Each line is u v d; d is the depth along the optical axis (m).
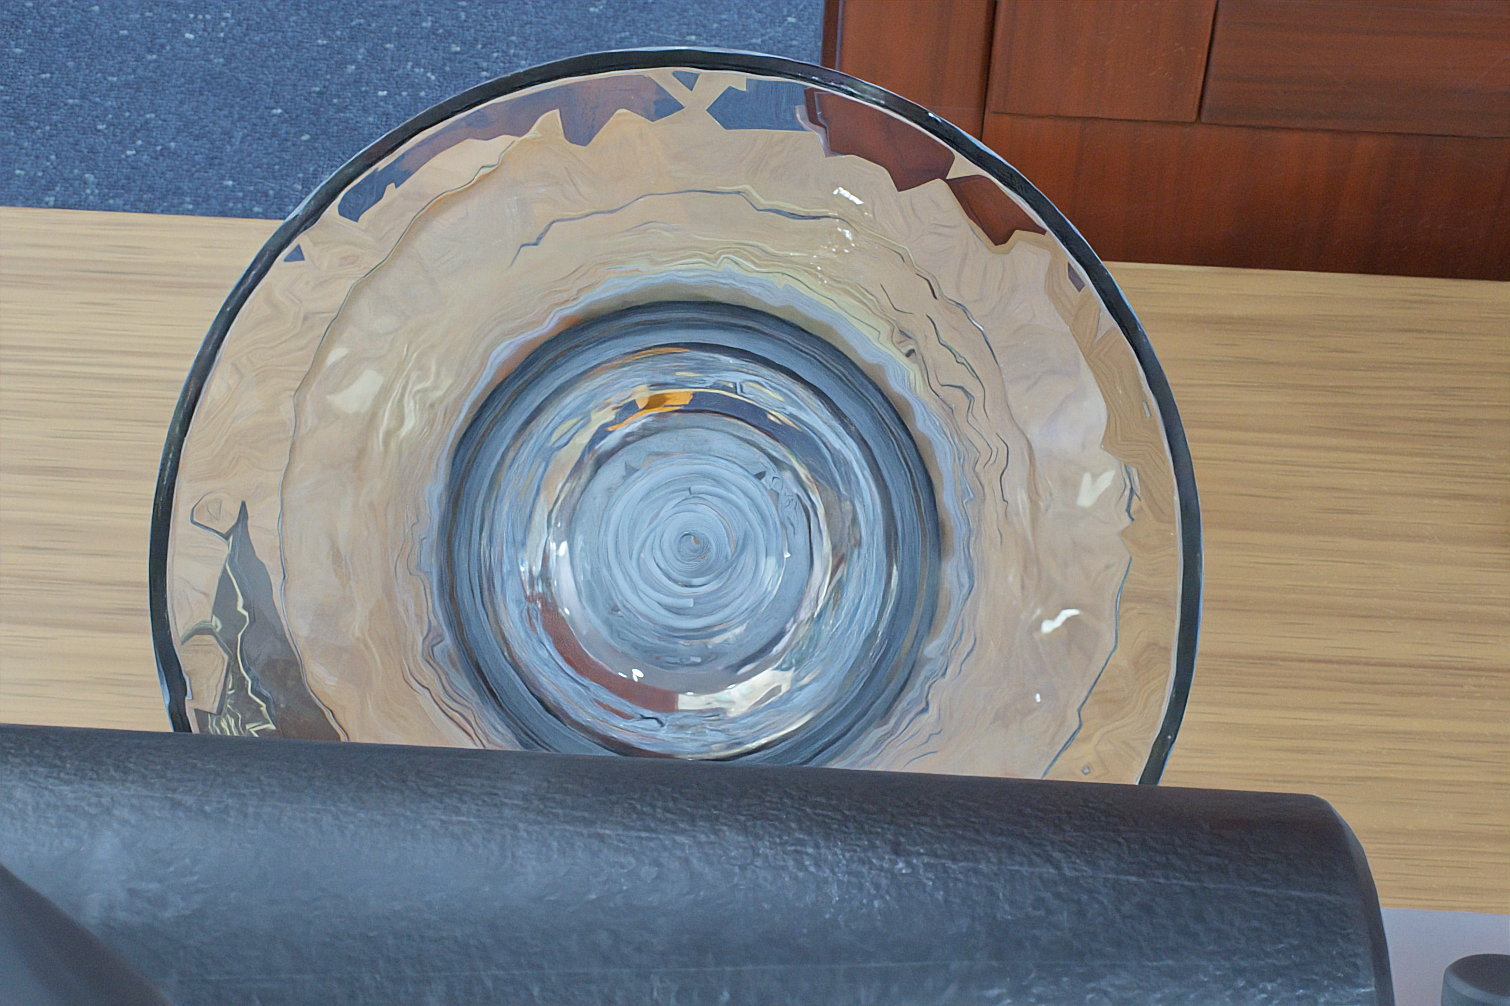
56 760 0.143
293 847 0.138
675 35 2.232
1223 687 0.774
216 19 2.230
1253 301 0.850
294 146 2.158
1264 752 0.763
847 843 0.140
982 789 0.146
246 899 0.136
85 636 0.775
